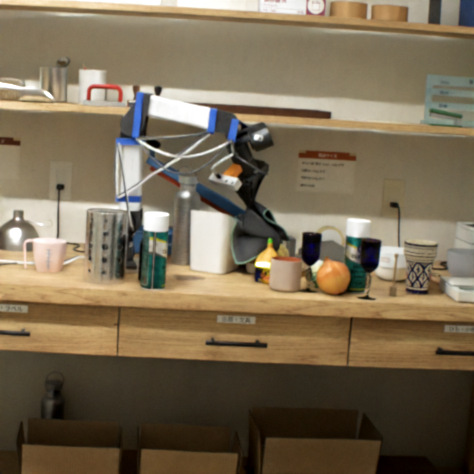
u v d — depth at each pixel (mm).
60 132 3176
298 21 2889
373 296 2608
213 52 3150
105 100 3165
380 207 3220
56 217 3210
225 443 2956
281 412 2973
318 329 2569
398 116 3183
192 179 2891
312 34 3147
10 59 3145
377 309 2541
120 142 2763
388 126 2923
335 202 3216
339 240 3103
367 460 2747
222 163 3195
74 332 2562
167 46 3146
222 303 2534
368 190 3212
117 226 2562
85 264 2599
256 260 2786
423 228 3230
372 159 3200
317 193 3211
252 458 2896
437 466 3335
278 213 3218
